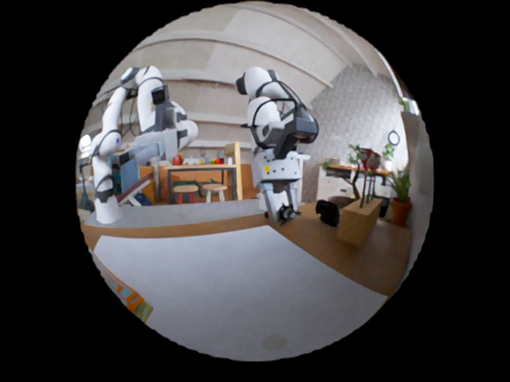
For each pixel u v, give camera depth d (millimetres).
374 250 168
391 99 1362
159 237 213
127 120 1927
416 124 159
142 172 2524
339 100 2416
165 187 3371
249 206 796
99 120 1440
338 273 140
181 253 181
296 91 2725
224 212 690
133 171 2462
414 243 108
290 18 973
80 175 1693
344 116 2401
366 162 202
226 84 2072
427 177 68
